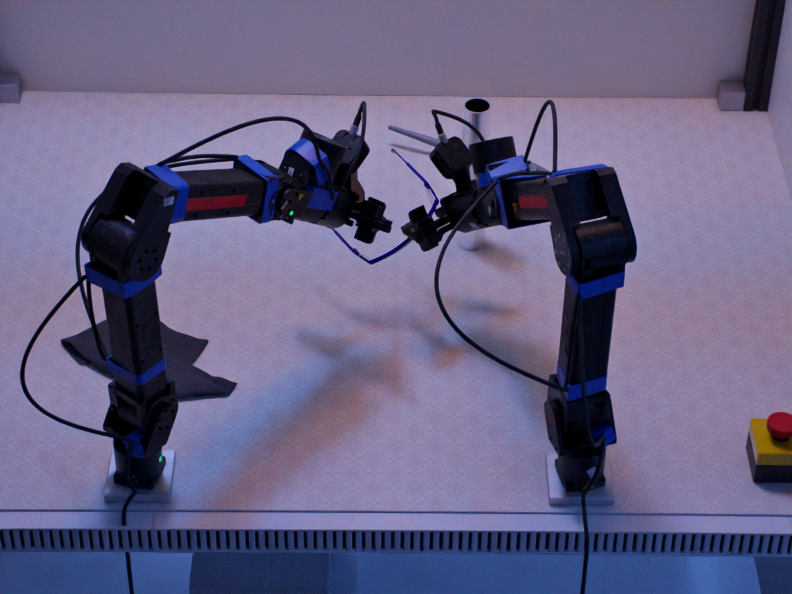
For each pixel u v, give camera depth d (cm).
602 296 225.2
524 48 311.2
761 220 291.0
